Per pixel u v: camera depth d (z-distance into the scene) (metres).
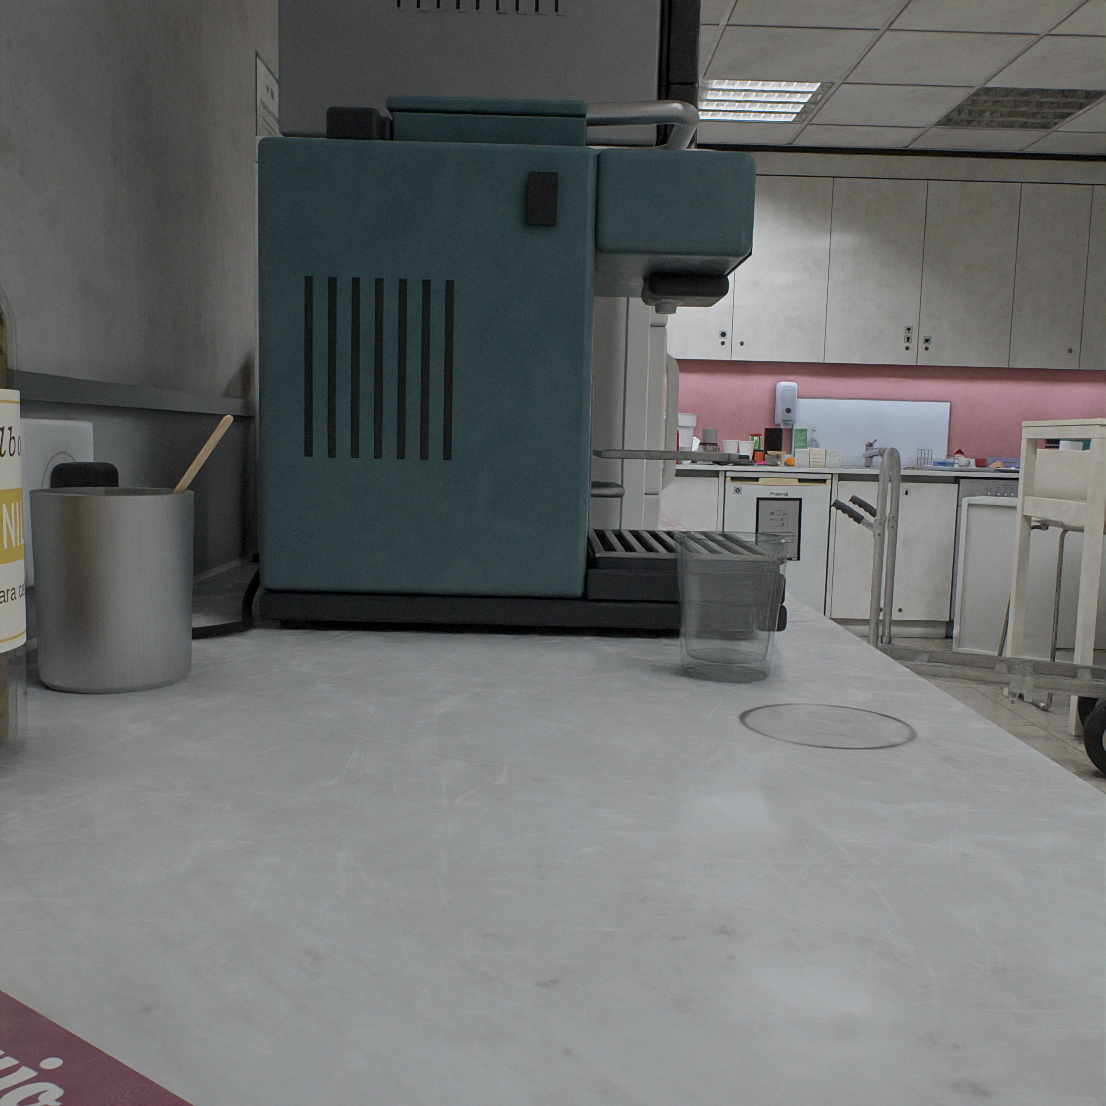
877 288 5.676
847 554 5.551
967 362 5.722
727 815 0.328
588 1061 0.196
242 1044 0.199
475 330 0.594
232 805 0.325
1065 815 0.336
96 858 0.283
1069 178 5.632
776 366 6.038
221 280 1.407
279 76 0.926
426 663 0.535
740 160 0.586
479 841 0.301
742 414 6.066
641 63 0.926
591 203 0.588
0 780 0.343
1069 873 0.290
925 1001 0.221
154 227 1.165
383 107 0.928
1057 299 5.690
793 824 0.321
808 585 5.554
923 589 5.574
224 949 0.235
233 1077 0.188
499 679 0.504
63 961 0.228
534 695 0.474
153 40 1.148
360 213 0.587
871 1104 0.185
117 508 0.447
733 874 0.283
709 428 6.073
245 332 1.524
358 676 0.503
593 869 0.284
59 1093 0.150
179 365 1.254
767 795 0.347
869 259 5.659
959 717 0.455
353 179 0.585
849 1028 0.210
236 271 1.473
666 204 0.588
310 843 0.297
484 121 0.612
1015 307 5.693
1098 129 5.133
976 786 0.362
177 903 0.257
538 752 0.388
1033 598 5.035
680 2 0.921
